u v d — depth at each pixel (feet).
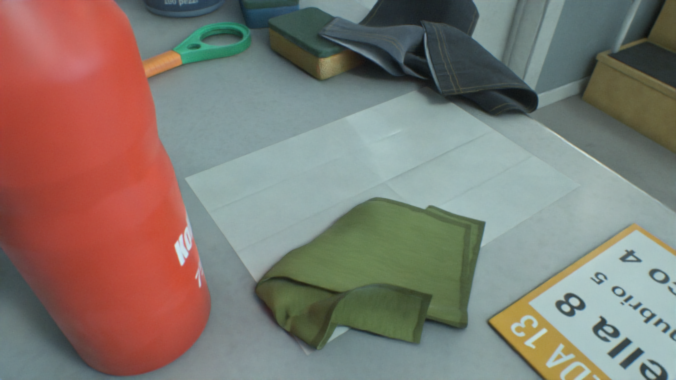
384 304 0.884
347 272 0.954
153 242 0.665
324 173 1.231
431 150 1.314
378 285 0.862
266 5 1.789
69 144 0.506
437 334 0.902
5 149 0.482
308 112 1.436
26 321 0.899
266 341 0.882
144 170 0.615
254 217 1.110
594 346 0.883
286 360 0.856
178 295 0.763
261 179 1.207
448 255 1.032
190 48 1.670
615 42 6.582
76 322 0.701
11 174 0.503
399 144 1.330
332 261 0.964
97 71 0.494
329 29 1.565
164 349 0.801
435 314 0.884
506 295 0.971
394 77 1.603
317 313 0.862
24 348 0.860
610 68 6.593
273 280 0.948
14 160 0.492
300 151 1.295
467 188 1.204
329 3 2.047
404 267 0.997
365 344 0.883
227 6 1.993
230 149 1.295
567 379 0.835
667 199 5.577
